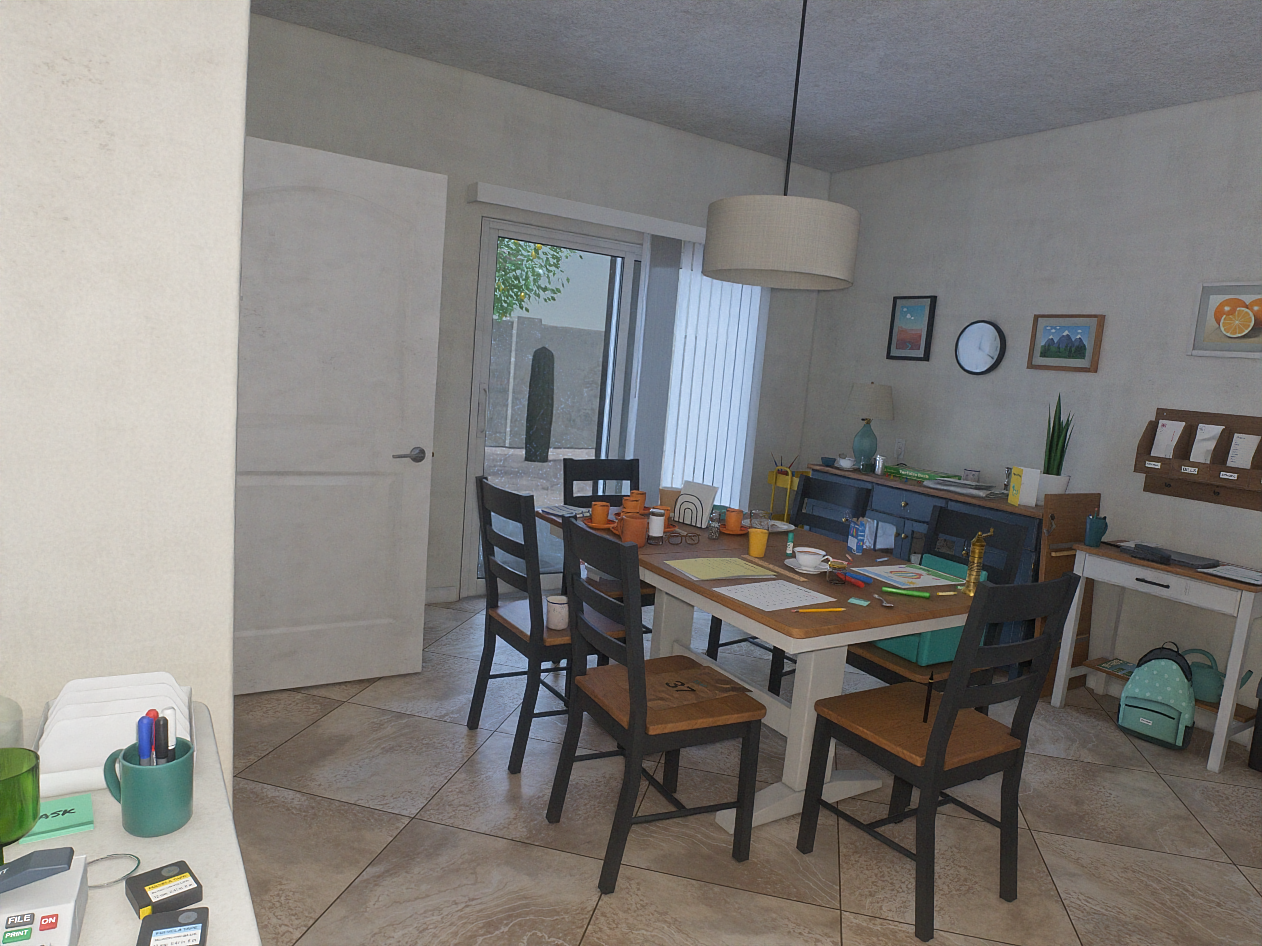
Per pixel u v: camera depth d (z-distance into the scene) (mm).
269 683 3048
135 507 1270
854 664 2827
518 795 2507
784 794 2492
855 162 5044
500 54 3734
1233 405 3385
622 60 3684
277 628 3041
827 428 5395
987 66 3361
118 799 990
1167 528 3610
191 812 1000
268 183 2775
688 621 3197
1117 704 3696
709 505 3096
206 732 1231
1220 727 3044
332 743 2722
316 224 2883
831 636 2094
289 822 2250
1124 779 2945
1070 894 2220
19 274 1142
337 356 2996
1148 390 3679
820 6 2966
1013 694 2029
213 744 1198
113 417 1234
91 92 1152
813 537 3103
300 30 3563
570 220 4415
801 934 1977
